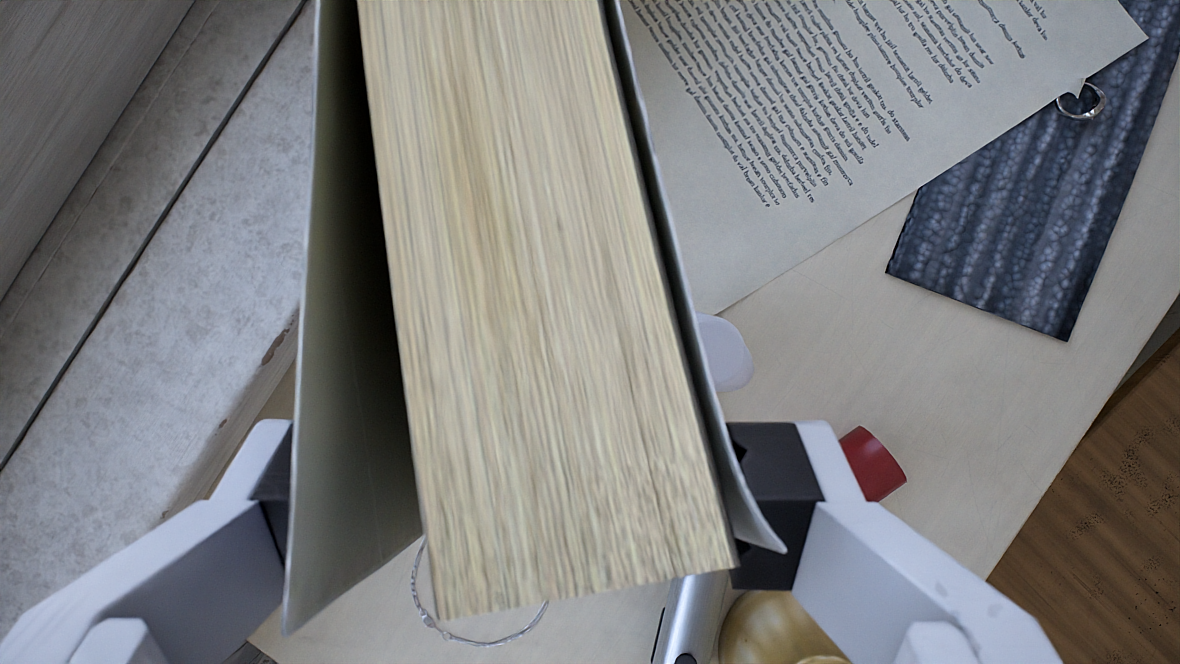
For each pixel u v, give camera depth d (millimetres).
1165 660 461
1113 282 349
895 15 359
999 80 352
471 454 69
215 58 286
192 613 78
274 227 282
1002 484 350
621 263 74
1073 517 468
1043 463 349
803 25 362
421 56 77
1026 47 352
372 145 104
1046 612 467
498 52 78
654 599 360
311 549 72
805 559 87
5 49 229
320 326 75
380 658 369
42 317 288
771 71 363
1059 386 349
